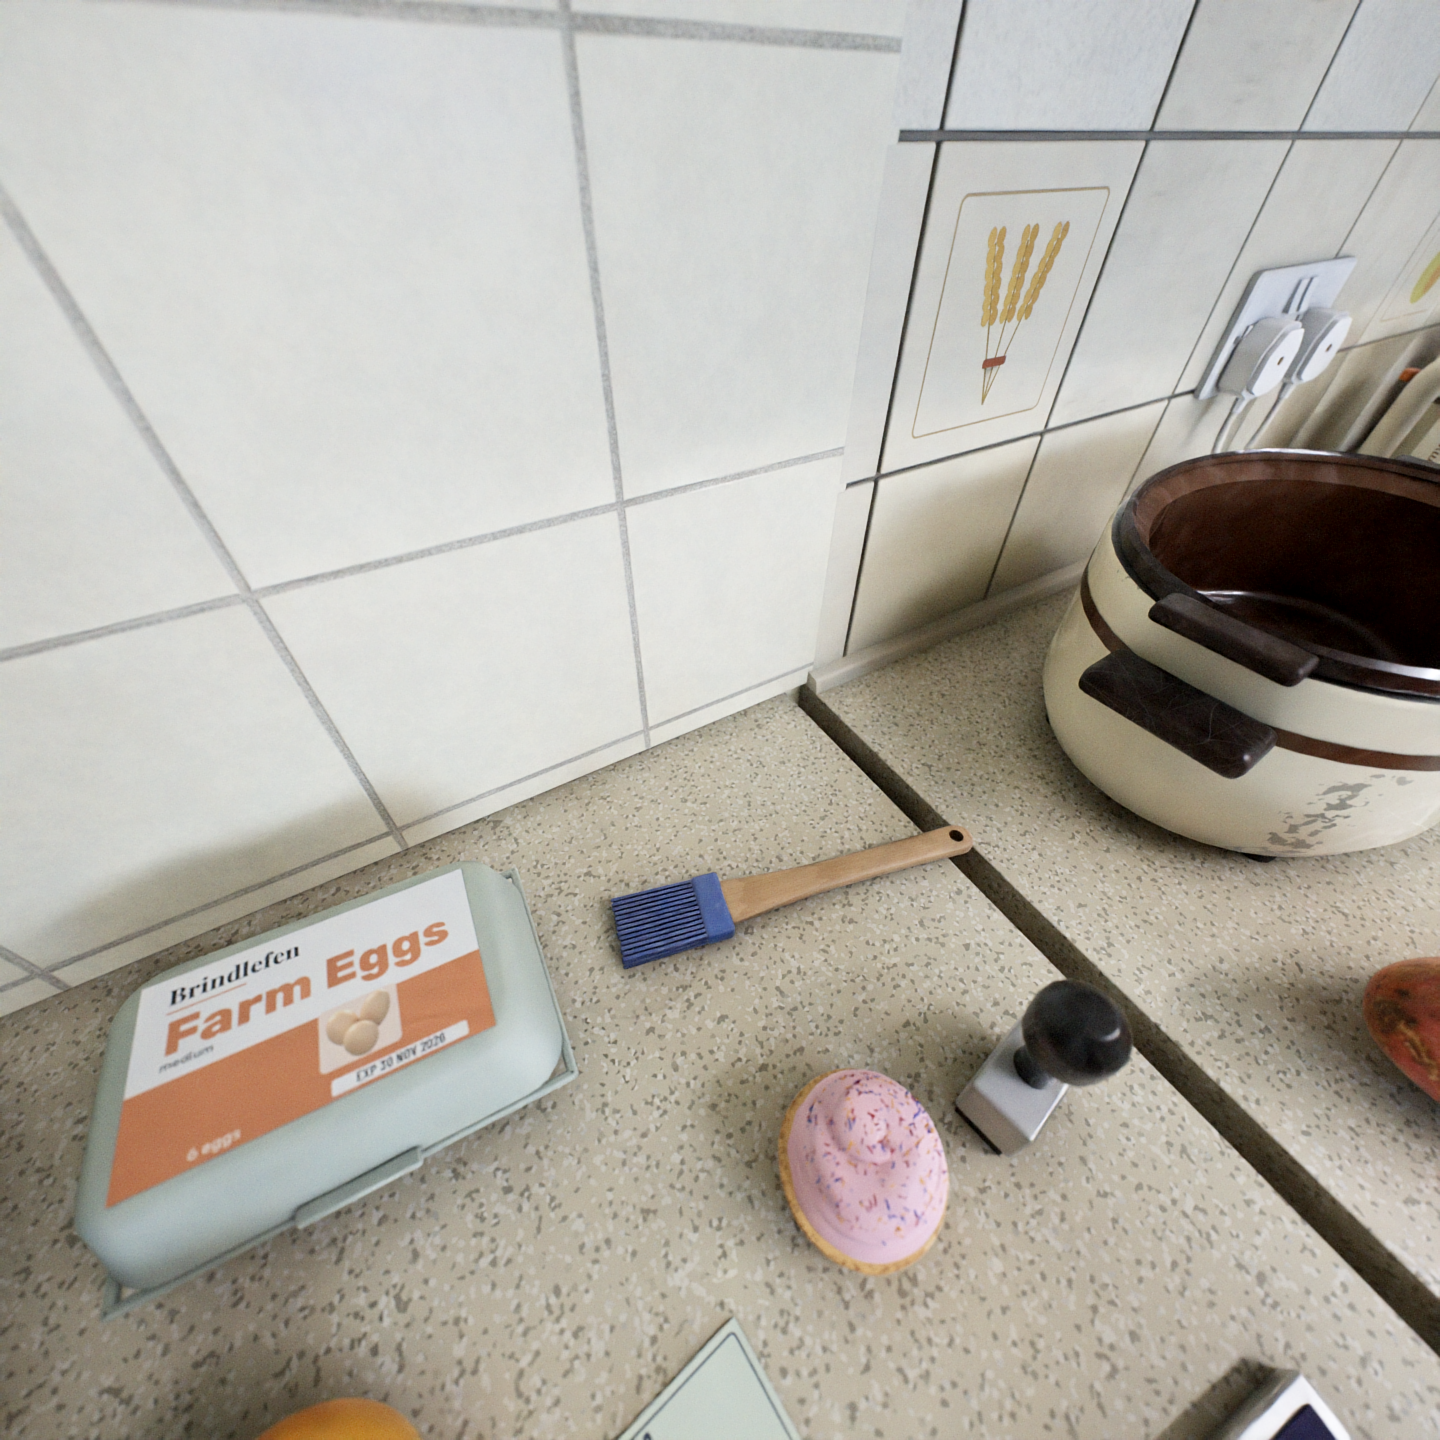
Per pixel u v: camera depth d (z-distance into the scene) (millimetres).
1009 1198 245
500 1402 205
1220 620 278
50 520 194
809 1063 279
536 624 310
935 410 363
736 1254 232
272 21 159
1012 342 362
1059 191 315
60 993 298
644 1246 233
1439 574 399
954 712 445
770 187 244
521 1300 222
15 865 251
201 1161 194
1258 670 264
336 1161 208
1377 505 414
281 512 225
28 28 142
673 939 309
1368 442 602
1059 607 543
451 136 189
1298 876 351
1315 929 328
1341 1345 216
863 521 388
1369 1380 210
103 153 158
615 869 350
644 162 218
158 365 186
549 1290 224
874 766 424
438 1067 215
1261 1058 282
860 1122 216
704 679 401
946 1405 205
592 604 320
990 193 295
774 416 309
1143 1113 266
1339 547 437
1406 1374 211
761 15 210
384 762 313
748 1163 252
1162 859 358
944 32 243
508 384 238
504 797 372
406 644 281
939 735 429
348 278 196
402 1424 177
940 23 240
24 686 217
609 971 308
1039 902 338
